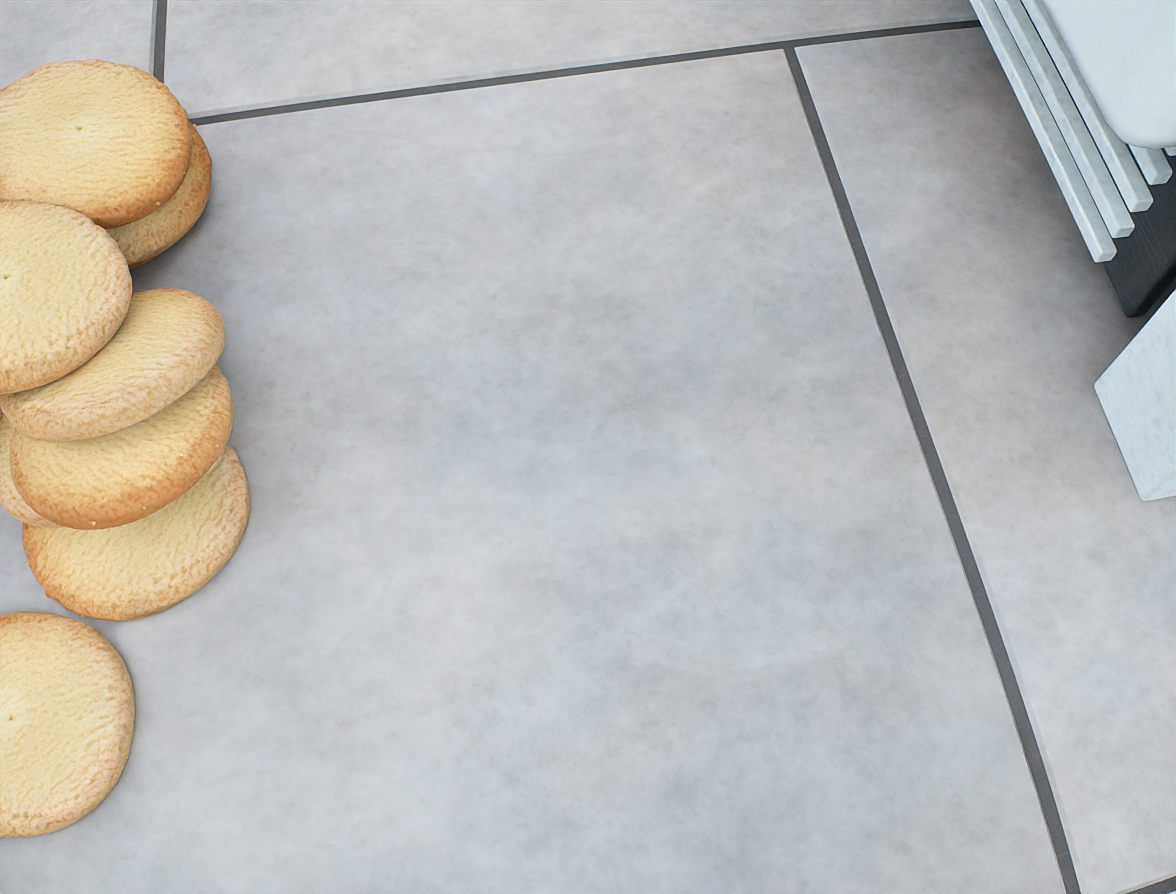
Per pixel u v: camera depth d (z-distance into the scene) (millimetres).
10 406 302
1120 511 341
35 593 325
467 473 344
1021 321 372
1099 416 356
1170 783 303
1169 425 320
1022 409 357
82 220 324
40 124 339
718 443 350
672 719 311
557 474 344
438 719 310
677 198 393
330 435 349
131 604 315
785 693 315
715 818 299
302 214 388
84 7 435
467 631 321
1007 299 376
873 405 357
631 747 307
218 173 396
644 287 376
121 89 353
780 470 346
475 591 327
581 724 310
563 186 395
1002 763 306
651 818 299
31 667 304
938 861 295
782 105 413
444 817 298
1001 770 306
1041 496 343
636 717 311
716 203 393
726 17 433
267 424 351
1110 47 258
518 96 414
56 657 306
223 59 421
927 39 430
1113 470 347
